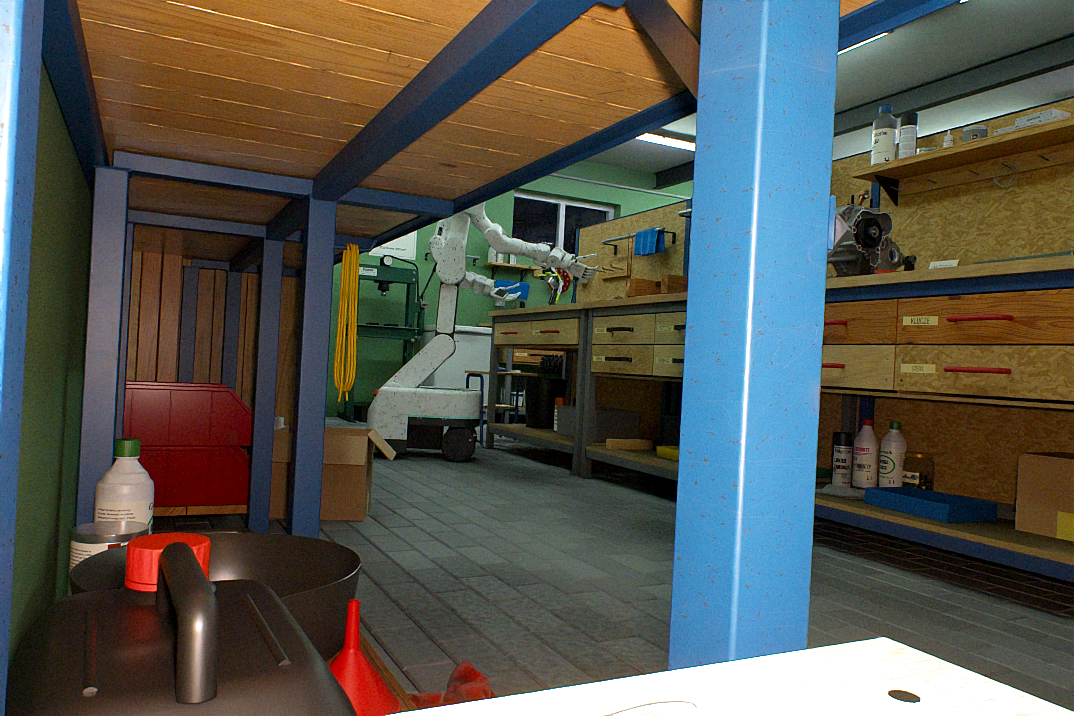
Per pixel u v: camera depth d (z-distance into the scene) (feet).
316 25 2.506
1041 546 6.282
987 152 8.390
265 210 5.859
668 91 2.929
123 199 4.216
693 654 1.282
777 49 1.218
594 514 9.490
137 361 8.912
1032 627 5.865
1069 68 16.318
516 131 3.534
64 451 4.268
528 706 0.663
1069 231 7.887
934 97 17.359
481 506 9.597
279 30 2.560
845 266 8.918
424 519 8.632
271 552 4.028
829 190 1.274
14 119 0.780
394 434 13.493
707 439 1.277
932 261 9.252
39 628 1.523
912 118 9.254
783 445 1.239
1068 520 6.606
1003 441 8.384
